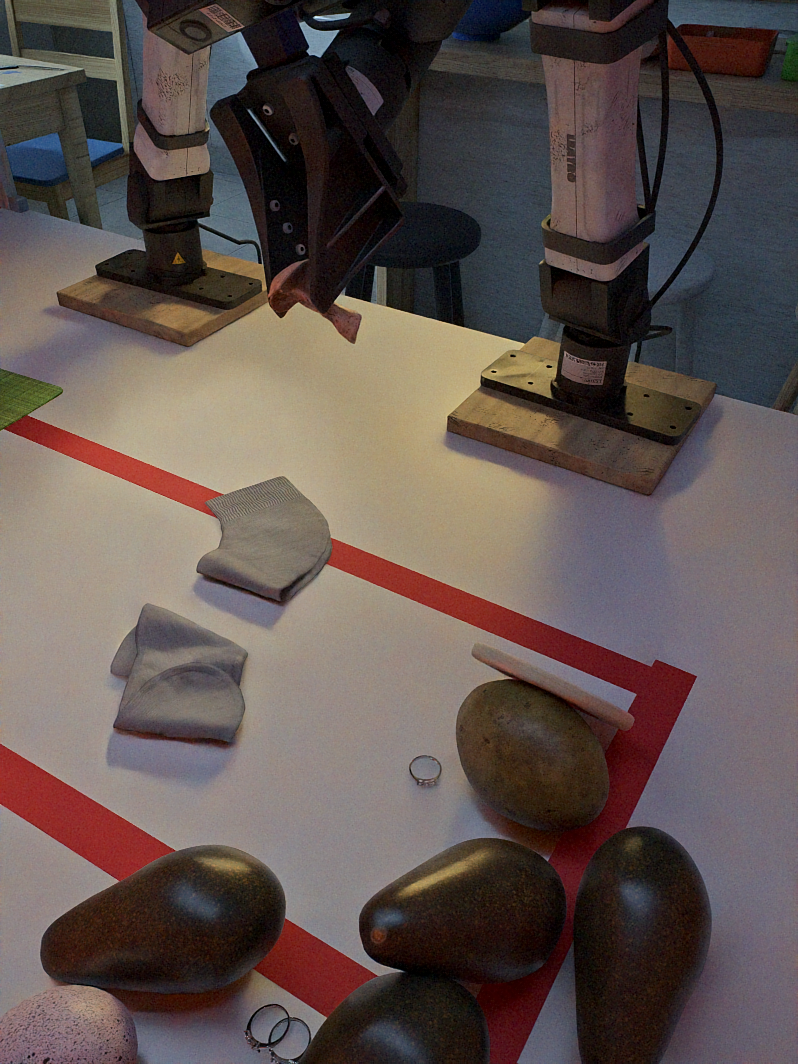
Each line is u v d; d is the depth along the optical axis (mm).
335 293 513
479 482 749
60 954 403
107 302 982
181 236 970
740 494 740
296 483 744
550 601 632
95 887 457
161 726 526
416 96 2042
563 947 436
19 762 518
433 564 663
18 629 604
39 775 511
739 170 1811
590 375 779
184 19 483
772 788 511
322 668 579
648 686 570
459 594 637
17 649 589
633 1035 369
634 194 675
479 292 2257
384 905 371
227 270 1059
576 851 476
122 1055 356
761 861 474
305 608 623
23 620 611
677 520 710
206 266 1020
